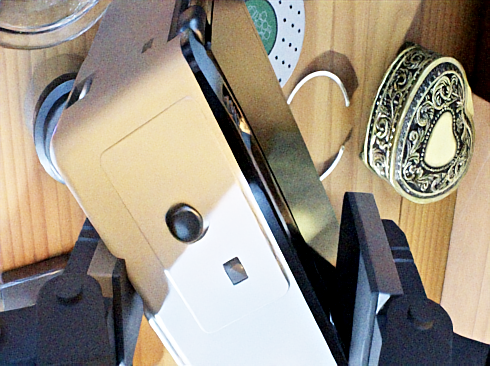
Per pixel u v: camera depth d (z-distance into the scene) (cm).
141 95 9.7
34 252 32.2
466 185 45.7
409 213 45.1
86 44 30.1
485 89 42.7
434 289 49.5
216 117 9.9
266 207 10.8
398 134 36.8
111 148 10.1
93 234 12.6
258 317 12.0
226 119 9.9
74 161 10.2
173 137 10.0
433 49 41.2
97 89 10.6
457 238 47.3
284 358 12.5
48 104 26.5
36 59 29.2
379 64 39.4
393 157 37.2
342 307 13.8
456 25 41.6
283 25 32.2
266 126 12.4
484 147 43.5
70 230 32.8
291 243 11.2
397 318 10.1
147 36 11.0
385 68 39.7
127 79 10.0
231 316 11.9
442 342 9.6
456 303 48.3
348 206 13.5
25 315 10.4
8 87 28.9
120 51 11.4
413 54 38.3
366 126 39.6
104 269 10.9
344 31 37.3
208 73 9.8
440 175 39.0
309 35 36.2
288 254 11.3
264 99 13.2
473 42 42.9
